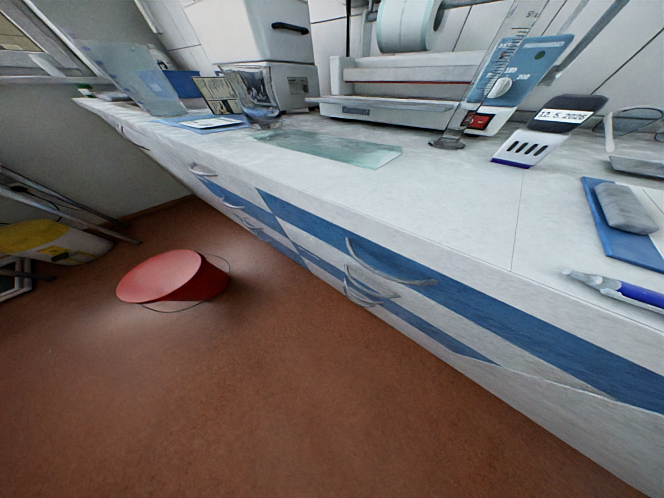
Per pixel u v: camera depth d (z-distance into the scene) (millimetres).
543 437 495
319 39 483
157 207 1329
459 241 97
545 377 206
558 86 321
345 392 565
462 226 107
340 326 717
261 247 1053
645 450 202
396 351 651
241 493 427
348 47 423
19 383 579
